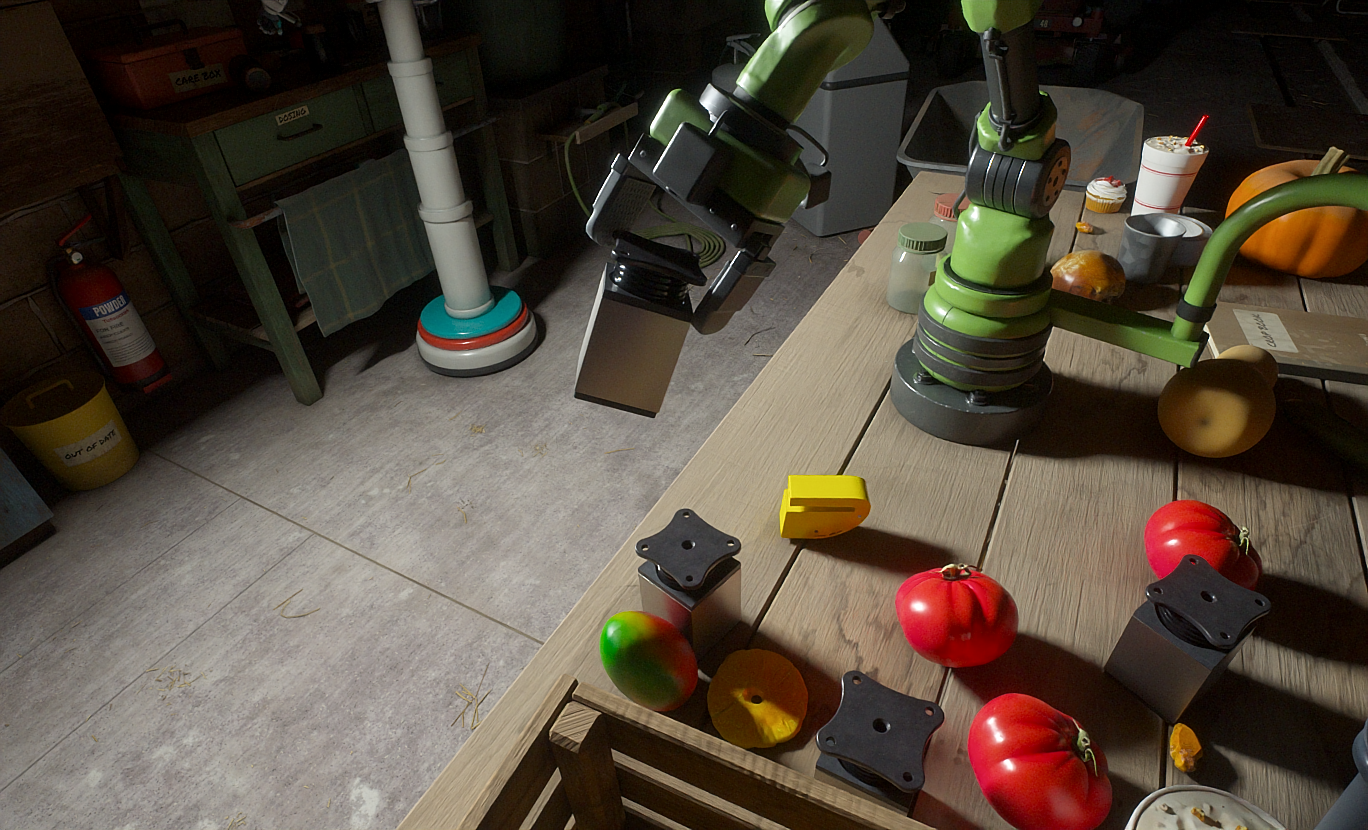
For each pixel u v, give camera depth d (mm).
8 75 1651
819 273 2837
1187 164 1143
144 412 2330
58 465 1965
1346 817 421
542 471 2003
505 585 1695
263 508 1945
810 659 613
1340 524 695
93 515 1954
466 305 2361
